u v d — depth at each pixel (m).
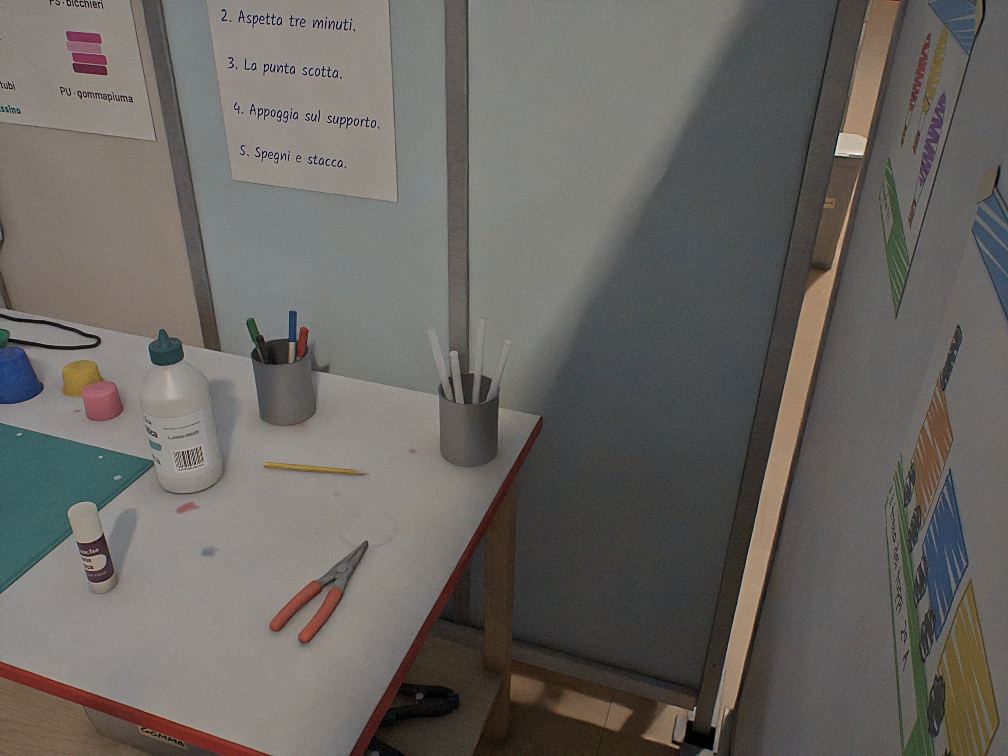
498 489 1.149
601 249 1.243
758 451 1.309
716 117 1.102
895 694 0.410
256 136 1.344
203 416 1.092
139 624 0.931
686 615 1.523
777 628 1.086
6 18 1.395
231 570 1.006
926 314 0.509
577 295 1.291
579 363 1.347
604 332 1.306
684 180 1.155
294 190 1.371
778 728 0.868
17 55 1.423
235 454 1.209
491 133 1.214
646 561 1.494
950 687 0.323
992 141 0.426
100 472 1.164
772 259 1.166
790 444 2.523
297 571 1.006
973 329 0.389
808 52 1.032
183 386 1.063
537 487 1.496
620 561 1.514
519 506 1.531
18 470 1.165
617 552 1.506
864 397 0.702
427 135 1.248
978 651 0.299
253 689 0.859
